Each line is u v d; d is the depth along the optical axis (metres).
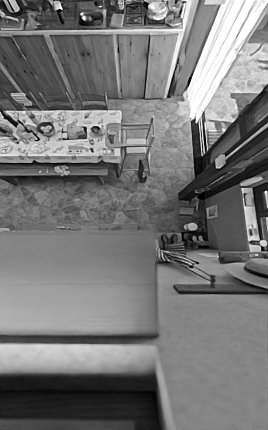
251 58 2.837
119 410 0.243
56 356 0.285
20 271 0.331
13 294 0.323
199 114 2.469
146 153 1.862
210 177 1.420
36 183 2.444
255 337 0.308
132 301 0.319
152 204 2.367
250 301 0.472
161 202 2.372
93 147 1.704
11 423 0.230
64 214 2.352
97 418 0.232
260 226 1.369
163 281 0.671
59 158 1.749
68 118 1.772
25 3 1.843
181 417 0.173
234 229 1.695
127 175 2.453
